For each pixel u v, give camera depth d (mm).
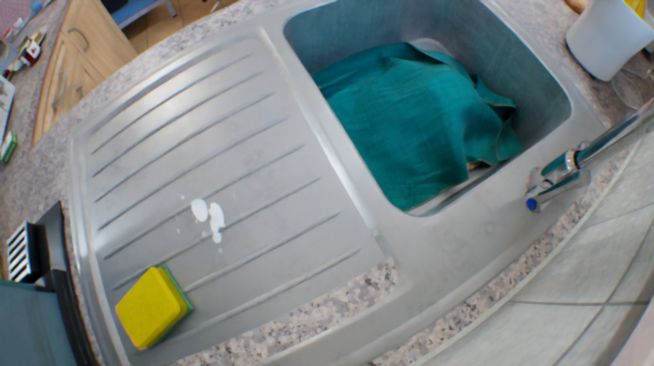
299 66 359
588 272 179
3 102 314
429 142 455
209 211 300
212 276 277
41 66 428
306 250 291
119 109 349
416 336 258
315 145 328
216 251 289
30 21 574
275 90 354
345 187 312
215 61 375
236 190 311
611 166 320
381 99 498
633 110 364
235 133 334
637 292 102
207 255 287
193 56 373
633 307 95
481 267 277
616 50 294
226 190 311
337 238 295
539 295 217
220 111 345
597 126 341
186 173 317
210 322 261
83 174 316
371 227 296
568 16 445
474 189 307
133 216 299
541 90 411
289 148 324
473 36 498
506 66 462
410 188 481
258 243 292
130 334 223
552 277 230
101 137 338
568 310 156
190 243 288
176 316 247
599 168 314
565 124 339
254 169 316
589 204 301
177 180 315
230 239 293
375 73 557
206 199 307
